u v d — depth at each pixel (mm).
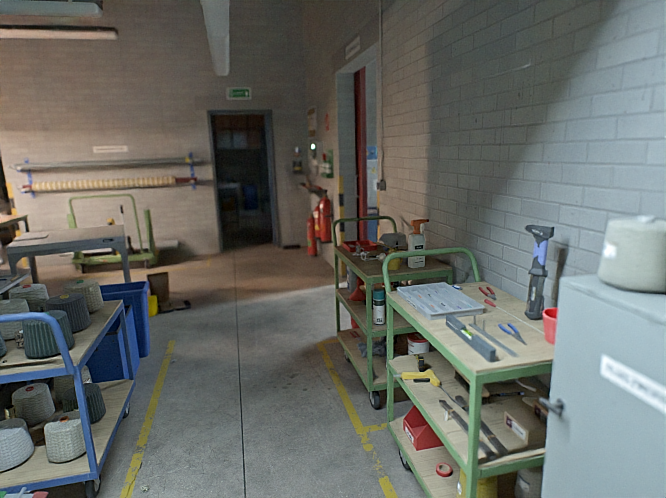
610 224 1072
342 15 4280
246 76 6278
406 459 1920
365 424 2436
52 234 4191
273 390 2813
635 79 1297
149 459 2216
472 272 2293
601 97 1419
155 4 5836
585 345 1096
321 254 6386
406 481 2012
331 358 3215
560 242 1652
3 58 5586
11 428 1908
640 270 1010
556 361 1203
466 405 1646
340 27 4385
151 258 6003
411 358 2058
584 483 1138
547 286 1742
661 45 1212
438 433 1566
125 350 2559
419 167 2828
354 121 4866
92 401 2166
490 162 2053
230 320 4006
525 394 1733
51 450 1896
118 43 5836
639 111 1292
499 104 1949
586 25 1453
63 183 5920
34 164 5697
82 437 1950
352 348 2913
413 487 1976
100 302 2330
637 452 973
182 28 5967
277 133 6543
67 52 5728
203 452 2254
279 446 2280
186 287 5036
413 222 2391
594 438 1092
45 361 1780
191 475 2096
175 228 6504
